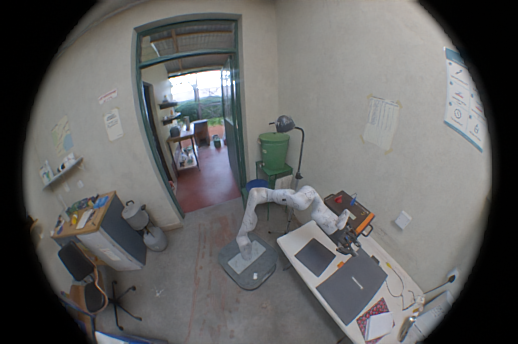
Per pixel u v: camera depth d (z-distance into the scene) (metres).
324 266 0.586
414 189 0.383
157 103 1.818
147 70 1.176
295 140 1.325
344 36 0.428
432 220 0.251
